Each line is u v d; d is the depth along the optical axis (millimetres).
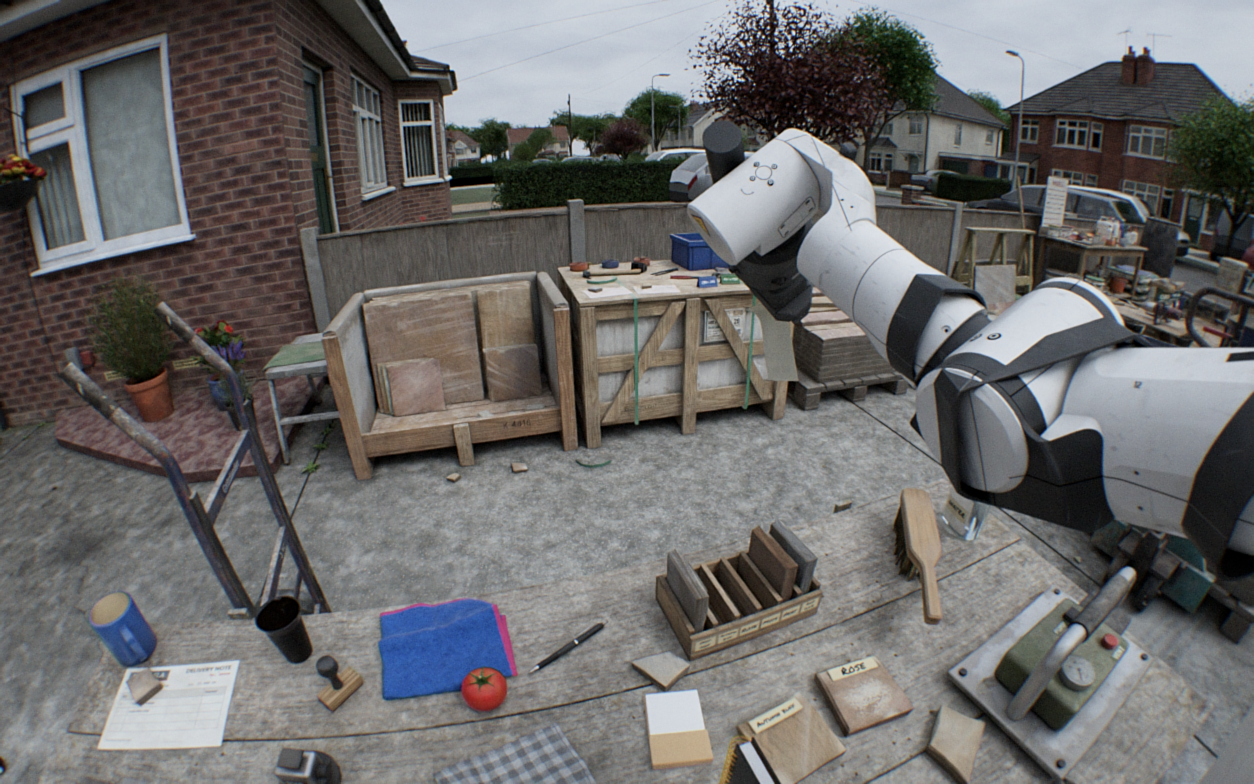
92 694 474
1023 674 484
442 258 3332
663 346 2574
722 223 398
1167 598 1315
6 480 2063
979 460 238
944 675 572
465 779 467
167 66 2397
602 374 2552
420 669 619
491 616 693
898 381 3040
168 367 3081
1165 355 171
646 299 2405
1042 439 200
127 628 522
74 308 2683
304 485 2311
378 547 1928
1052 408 211
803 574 678
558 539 2002
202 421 2751
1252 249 7045
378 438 2341
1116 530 1527
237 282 3051
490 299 2792
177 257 2850
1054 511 204
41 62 1999
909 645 629
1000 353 229
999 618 641
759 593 717
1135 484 168
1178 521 149
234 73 2554
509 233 3398
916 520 768
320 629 673
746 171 401
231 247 2956
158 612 1459
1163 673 467
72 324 2712
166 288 2894
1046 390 212
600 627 696
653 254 3724
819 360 2909
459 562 1871
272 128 2771
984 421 224
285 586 1684
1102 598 464
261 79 2631
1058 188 4474
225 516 2034
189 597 1557
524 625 709
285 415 2837
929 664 593
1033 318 238
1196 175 8505
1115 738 412
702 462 2489
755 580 725
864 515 908
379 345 2661
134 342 2504
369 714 552
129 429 651
